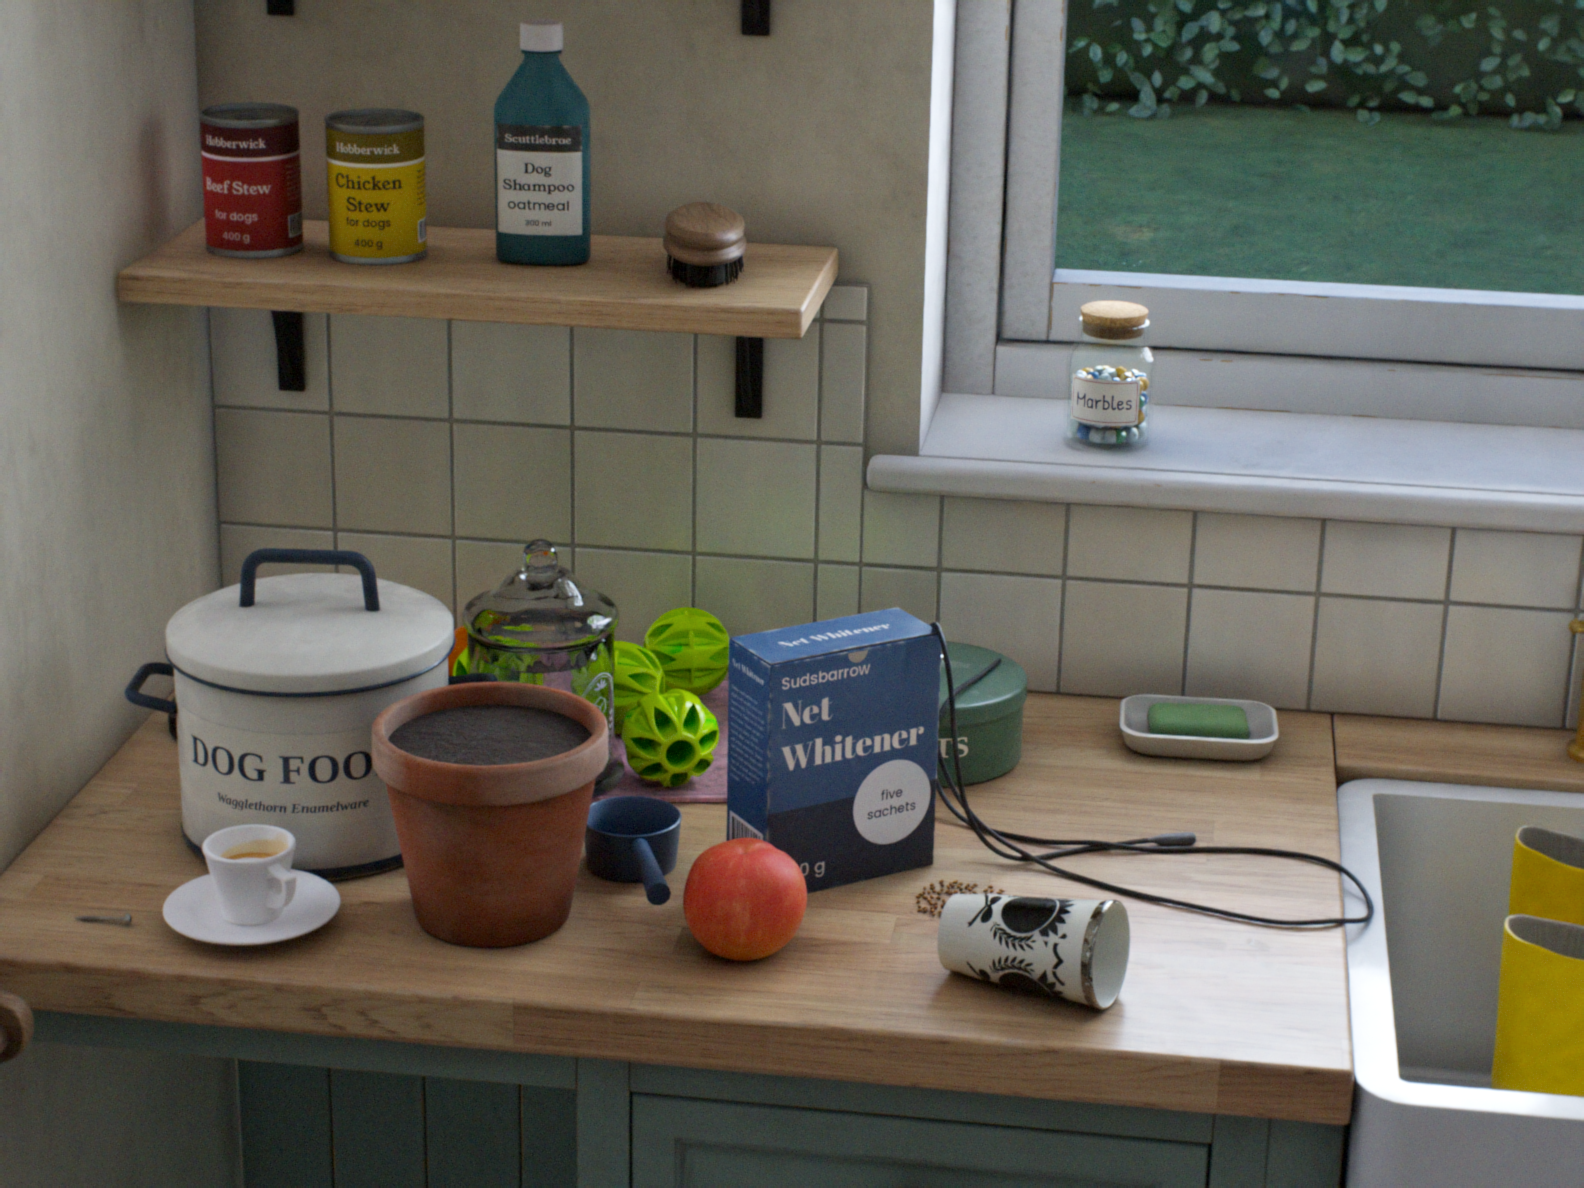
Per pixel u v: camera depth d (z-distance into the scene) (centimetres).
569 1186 267.5
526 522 249.7
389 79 239.7
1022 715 233.4
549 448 247.2
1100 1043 190.9
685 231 223.6
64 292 217.0
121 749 233.3
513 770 194.9
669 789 226.9
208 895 206.6
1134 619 244.7
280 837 205.2
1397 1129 187.1
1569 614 239.3
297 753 207.4
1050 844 219.4
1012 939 194.6
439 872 199.6
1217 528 241.2
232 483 252.4
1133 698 242.1
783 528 246.6
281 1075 268.0
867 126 235.3
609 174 239.7
